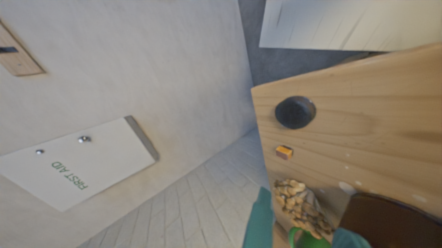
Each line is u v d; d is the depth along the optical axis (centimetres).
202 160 105.4
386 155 12.0
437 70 8.1
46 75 50.2
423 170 10.5
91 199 65.7
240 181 72.5
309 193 22.4
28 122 49.6
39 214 55.7
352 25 16.8
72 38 52.5
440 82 8.2
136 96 69.5
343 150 15.1
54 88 52.0
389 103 10.4
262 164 80.3
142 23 65.4
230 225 51.4
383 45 15.4
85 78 56.7
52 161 46.4
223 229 50.8
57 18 49.3
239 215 54.4
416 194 11.5
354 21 16.5
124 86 65.6
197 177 89.2
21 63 45.3
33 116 50.1
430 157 9.9
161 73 75.0
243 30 106.2
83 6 52.7
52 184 47.4
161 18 70.0
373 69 10.3
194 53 84.9
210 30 88.8
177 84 81.8
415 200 11.7
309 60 75.1
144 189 81.1
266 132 26.7
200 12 82.4
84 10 53.0
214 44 92.7
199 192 74.5
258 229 6.6
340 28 17.8
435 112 8.8
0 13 42.3
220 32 93.9
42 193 46.3
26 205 53.1
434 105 8.7
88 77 57.2
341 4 16.8
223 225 52.5
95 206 67.3
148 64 70.2
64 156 48.0
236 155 100.4
